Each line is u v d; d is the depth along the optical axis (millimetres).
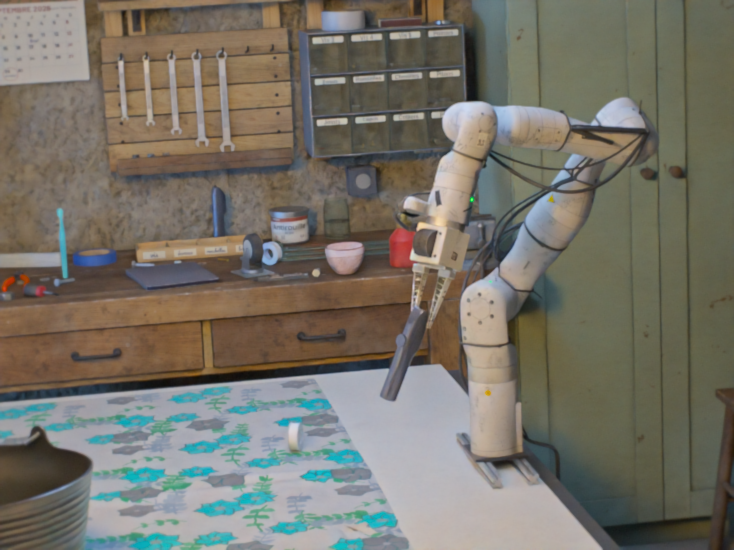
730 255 4854
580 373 4839
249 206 4999
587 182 3242
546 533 3041
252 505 3252
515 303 3363
